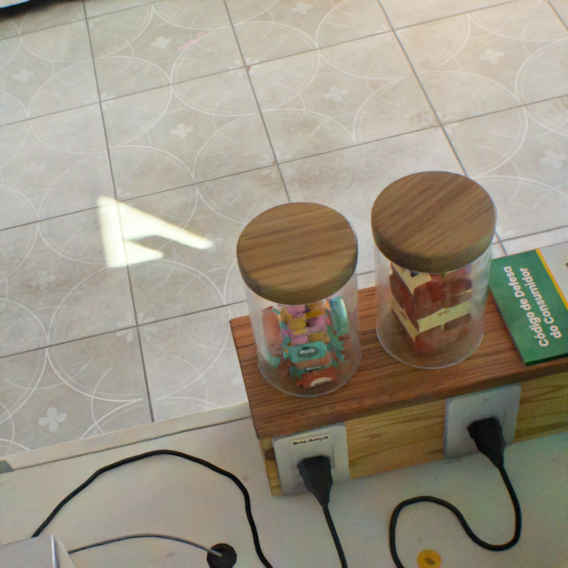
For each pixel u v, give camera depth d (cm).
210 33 329.2
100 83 323.5
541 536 107.7
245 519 115.4
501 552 107.4
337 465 111.6
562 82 284.6
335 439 107.7
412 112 288.3
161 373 247.4
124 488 120.9
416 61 301.7
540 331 104.8
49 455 125.8
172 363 248.6
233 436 122.5
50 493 122.3
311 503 115.1
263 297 95.1
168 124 304.8
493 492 111.8
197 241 272.5
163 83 317.6
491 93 287.1
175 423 125.3
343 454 110.1
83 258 276.6
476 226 93.0
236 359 245.7
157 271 268.5
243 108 302.9
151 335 255.4
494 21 306.5
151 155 297.5
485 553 107.7
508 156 270.8
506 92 286.2
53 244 282.1
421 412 107.5
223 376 243.3
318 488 107.6
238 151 291.6
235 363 245.1
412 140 281.3
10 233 288.1
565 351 102.8
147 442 124.3
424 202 96.0
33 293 271.7
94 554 116.2
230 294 258.9
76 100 320.3
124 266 271.8
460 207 94.8
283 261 94.7
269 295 94.4
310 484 108.1
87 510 119.9
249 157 289.2
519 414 110.5
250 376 109.0
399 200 96.7
